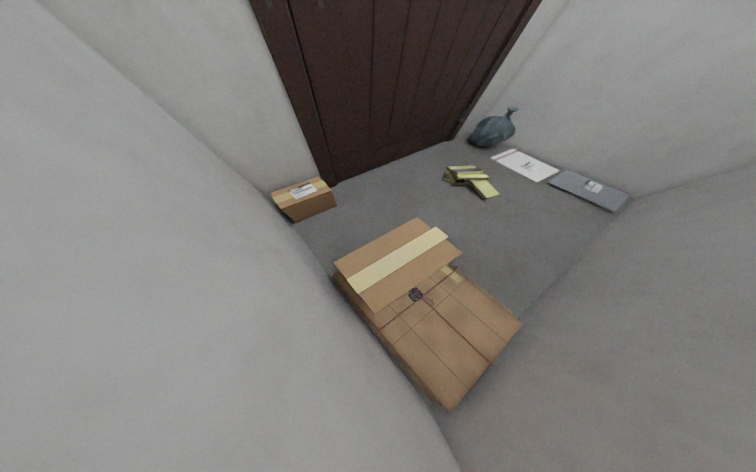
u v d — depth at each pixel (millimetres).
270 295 176
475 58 661
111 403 52
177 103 346
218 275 132
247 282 158
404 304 499
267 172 603
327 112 531
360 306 495
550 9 643
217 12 282
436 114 836
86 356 55
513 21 604
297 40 359
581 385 303
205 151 385
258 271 191
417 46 505
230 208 259
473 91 830
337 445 112
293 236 566
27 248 60
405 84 596
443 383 402
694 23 528
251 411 83
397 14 414
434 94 712
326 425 116
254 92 395
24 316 50
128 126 179
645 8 566
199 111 373
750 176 543
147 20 257
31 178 76
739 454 179
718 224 447
